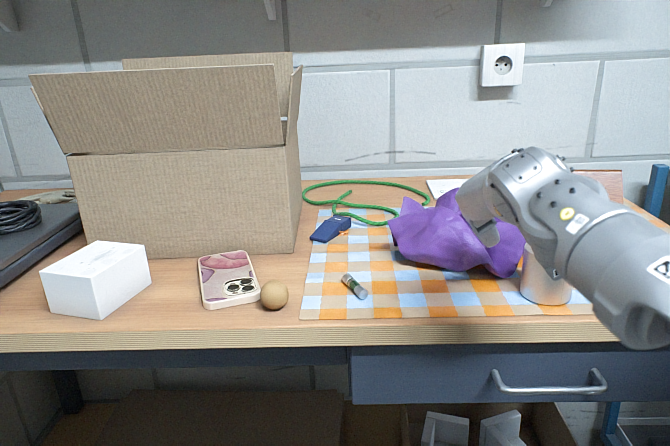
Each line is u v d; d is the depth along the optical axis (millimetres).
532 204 336
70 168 723
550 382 614
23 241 753
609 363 601
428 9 1034
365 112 1115
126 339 595
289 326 583
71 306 619
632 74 1069
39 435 1325
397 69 1081
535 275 592
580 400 623
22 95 1127
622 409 1394
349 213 870
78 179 729
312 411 1234
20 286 710
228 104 667
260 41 1068
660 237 267
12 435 1222
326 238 802
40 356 646
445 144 1136
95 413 1375
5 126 1155
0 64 1102
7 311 645
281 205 745
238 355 636
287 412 1234
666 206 1174
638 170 1145
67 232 844
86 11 1057
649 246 264
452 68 1076
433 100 1102
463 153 1143
